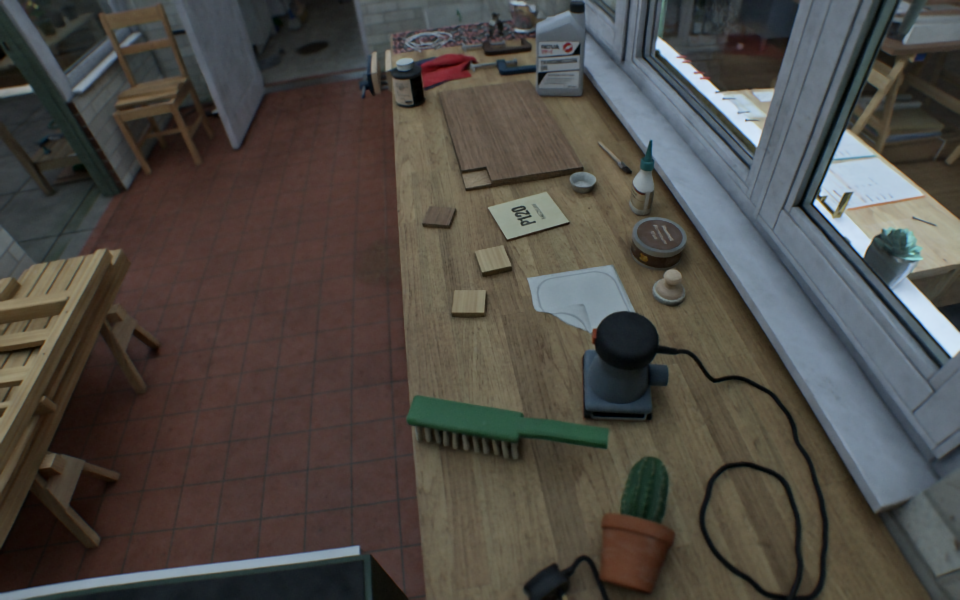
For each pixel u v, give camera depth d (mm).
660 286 907
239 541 1478
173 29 3279
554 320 892
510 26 1919
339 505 1556
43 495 1317
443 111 1434
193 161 3086
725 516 641
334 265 2326
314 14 5054
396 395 1834
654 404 767
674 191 1047
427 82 1577
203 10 2744
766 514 637
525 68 1590
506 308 917
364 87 1776
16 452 1238
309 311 2137
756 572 588
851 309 698
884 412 657
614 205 1106
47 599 633
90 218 2735
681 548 617
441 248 1036
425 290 958
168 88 2793
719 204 993
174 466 1657
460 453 730
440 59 1640
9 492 1184
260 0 4262
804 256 790
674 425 740
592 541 633
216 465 1659
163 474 1636
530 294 937
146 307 2203
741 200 970
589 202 1117
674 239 952
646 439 728
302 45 4402
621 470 698
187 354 2003
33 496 1584
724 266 894
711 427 733
